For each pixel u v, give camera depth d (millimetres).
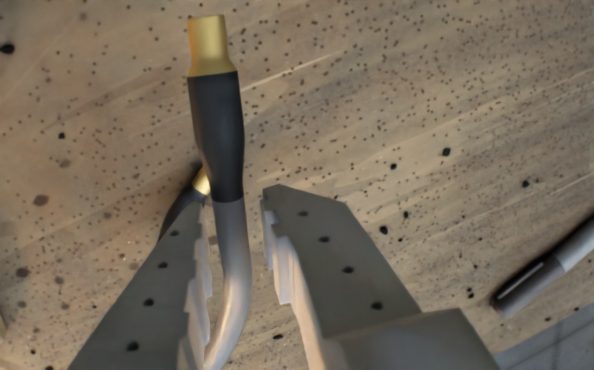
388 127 217
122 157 198
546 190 261
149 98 187
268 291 254
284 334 275
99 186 202
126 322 80
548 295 318
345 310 78
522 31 205
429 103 215
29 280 219
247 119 201
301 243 95
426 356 58
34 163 190
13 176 191
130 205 210
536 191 260
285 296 106
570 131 243
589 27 210
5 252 208
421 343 60
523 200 261
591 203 278
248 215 226
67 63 173
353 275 86
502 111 226
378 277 85
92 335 77
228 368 281
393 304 78
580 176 263
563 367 2145
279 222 102
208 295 108
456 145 231
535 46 211
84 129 187
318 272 87
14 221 201
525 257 288
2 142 182
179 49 180
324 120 209
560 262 280
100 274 226
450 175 240
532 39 208
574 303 334
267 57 189
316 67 195
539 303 320
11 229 203
